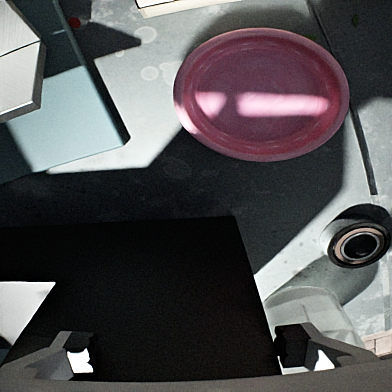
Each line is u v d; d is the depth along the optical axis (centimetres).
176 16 23.2
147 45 24.3
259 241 31.8
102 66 25.0
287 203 30.2
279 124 26.3
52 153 26.9
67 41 22.9
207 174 29.0
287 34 21.2
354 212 30.5
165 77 25.5
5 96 17.0
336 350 10.7
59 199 30.0
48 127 26.0
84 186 29.5
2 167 27.4
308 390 7.6
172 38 24.0
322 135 24.6
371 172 28.8
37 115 25.5
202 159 28.4
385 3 22.1
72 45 23.1
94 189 29.6
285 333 12.5
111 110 26.6
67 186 29.5
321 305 30.3
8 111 16.4
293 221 30.9
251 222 31.0
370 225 28.5
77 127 26.0
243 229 31.3
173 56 24.7
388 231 28.8
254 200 30.0
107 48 24.3
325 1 22.4
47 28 22.4
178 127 27.3
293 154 25.2
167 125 27.2
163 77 25.5
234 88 25.0
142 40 24.1
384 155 28.1
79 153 27.0
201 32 23.8
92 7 22.7
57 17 22.0
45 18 22.0
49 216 30.8
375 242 29.4
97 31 23.7
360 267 30.5
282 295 33.3
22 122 25.7
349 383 7.7
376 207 30.3
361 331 37.8
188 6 22.0
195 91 25.0
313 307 30.0
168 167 28.7
